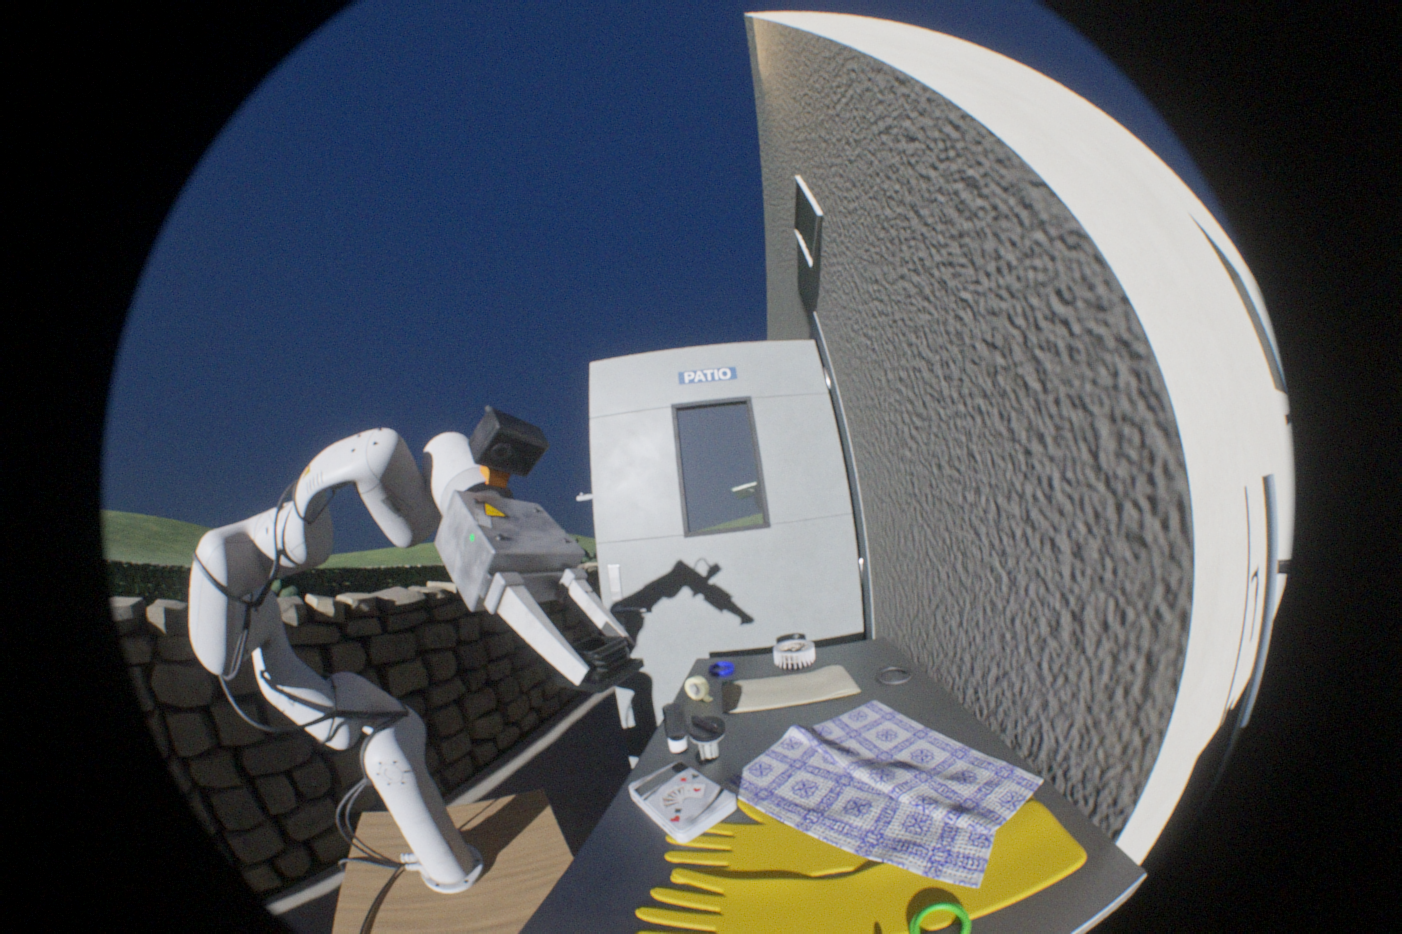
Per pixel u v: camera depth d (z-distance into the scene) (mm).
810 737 412
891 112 245
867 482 970
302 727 125
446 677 1195
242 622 108
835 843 200
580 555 275
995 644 345
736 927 116
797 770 354
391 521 237
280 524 158
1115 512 144
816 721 481
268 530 148
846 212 595
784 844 219
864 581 1074
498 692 1527
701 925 121
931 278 392
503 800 423
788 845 216
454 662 1280
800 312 1424
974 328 331
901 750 329
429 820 209
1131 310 81
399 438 232
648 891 166
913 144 255
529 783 1102
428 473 272
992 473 362
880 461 834
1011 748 243
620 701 1055
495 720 1392
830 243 778
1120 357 111
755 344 1252
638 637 1093
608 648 196
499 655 1623
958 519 471
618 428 1211
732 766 393
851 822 225
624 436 1205
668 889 168
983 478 386
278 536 154
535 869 260
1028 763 196
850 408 1023
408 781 215
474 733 1224
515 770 1188
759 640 1081
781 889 155
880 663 650
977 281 287
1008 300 244
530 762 1287
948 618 504
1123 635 115
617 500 1169
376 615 964
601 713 1953
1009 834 105
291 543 164
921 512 619
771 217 1404
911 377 568
